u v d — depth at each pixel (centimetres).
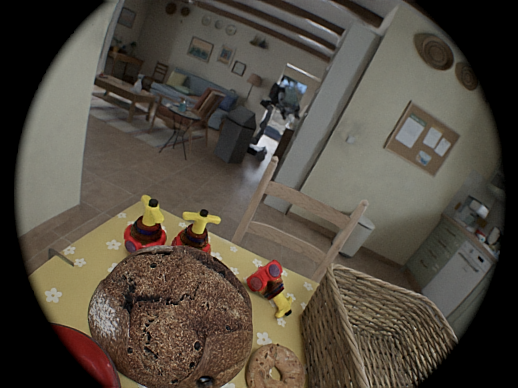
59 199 106.1
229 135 321.6
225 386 24.5
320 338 29.9
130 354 18.5
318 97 214.3
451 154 208.2
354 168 229.6
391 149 215.9
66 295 24.6
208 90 273.2
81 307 24.5
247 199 253.3
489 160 201.6
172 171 232.8
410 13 168.3
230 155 325.8
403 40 179.5
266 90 532.2
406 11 168.4
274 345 29.8
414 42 178.1
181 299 24.1
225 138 326.4
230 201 230.9
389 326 41.8
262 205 256.8
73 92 87.0
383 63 190.1
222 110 522.9
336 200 245.0
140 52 535.9
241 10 365.6
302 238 228.8
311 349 31.2
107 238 35.9
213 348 21.6
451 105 191.7
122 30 456.5
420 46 178.3
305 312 37.8
